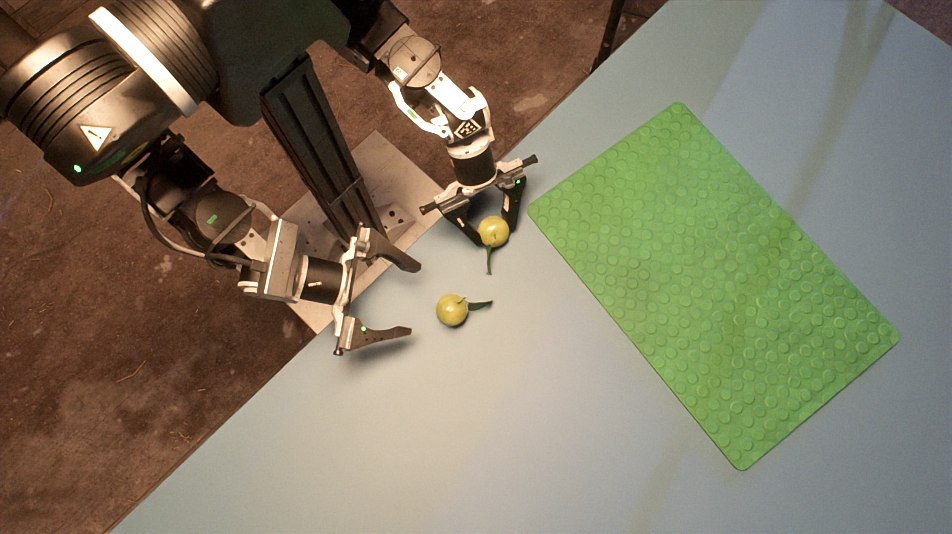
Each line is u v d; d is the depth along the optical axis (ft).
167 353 5.445
